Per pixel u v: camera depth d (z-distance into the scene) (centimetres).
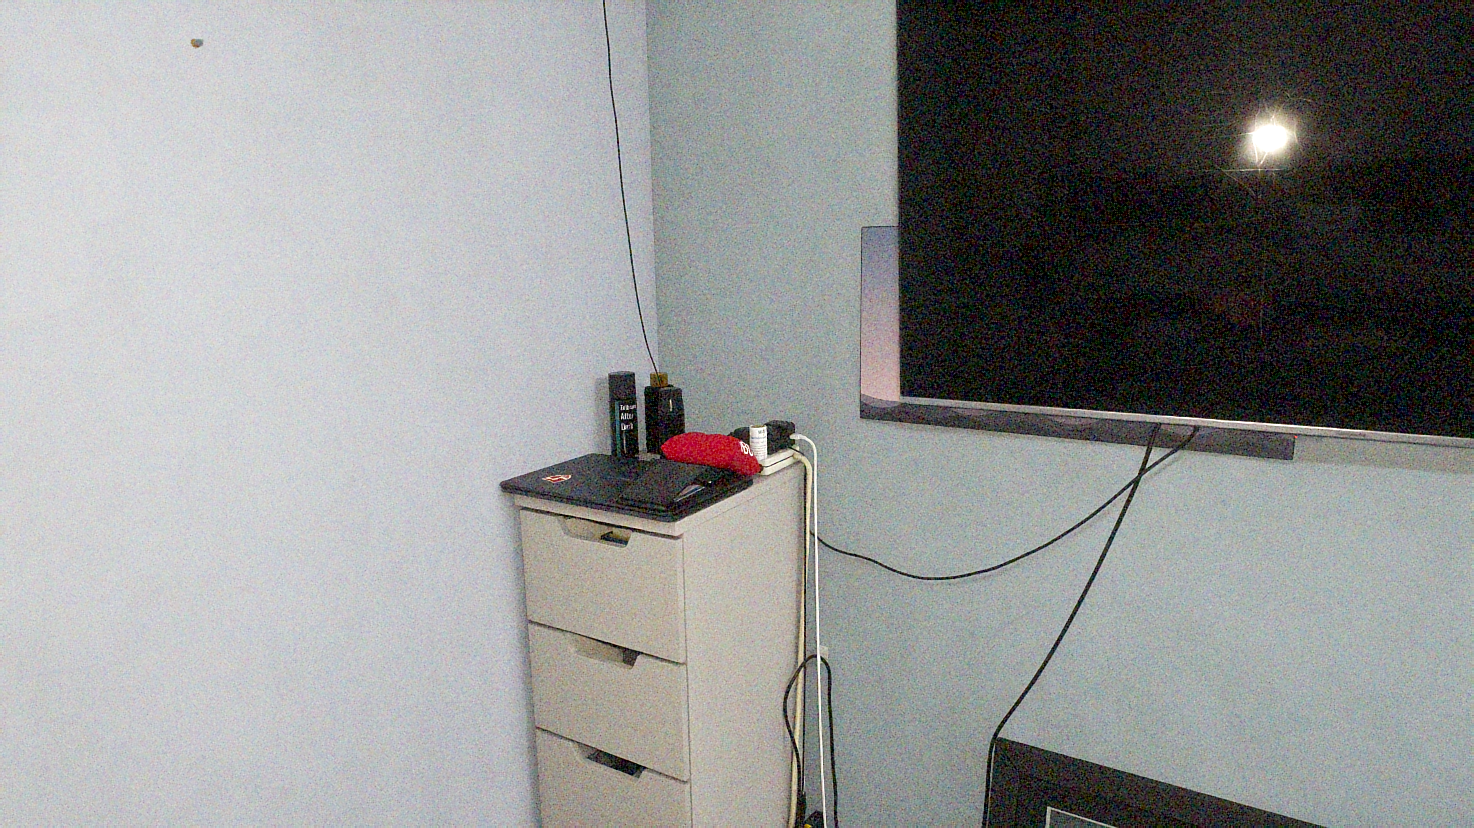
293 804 121.4
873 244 152.0
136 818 104.2
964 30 125.1
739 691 153.0
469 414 141.7
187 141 102.4
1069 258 126.0
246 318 110.0
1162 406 124.9
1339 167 107.9
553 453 159.1
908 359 141.9
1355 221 108.5
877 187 151.6
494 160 141.5
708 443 150.1
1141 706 143.8
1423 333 108.0
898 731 168.8
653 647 139.1
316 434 119.4
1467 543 117.4
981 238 131.3
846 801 178.1
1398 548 121.5
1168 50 113.6
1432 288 106.5
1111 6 115.5
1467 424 108.2
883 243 151.0
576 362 162.1
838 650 172.7
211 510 108.5
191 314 104.5
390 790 135.1
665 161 173.6
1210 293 118.3
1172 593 138.1
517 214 146.6
